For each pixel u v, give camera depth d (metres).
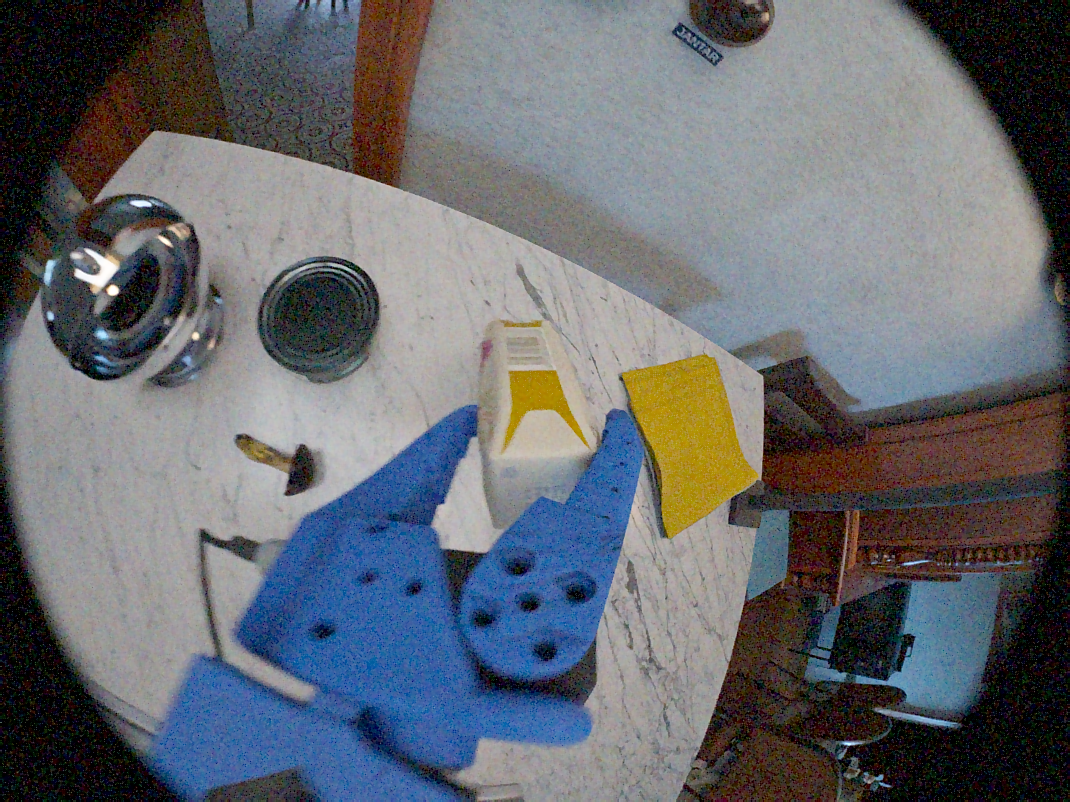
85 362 0.092
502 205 0.411
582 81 0.232
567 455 0.095
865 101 0.141
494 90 0.255
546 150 0.318
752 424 0.393
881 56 0.097
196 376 0.168
